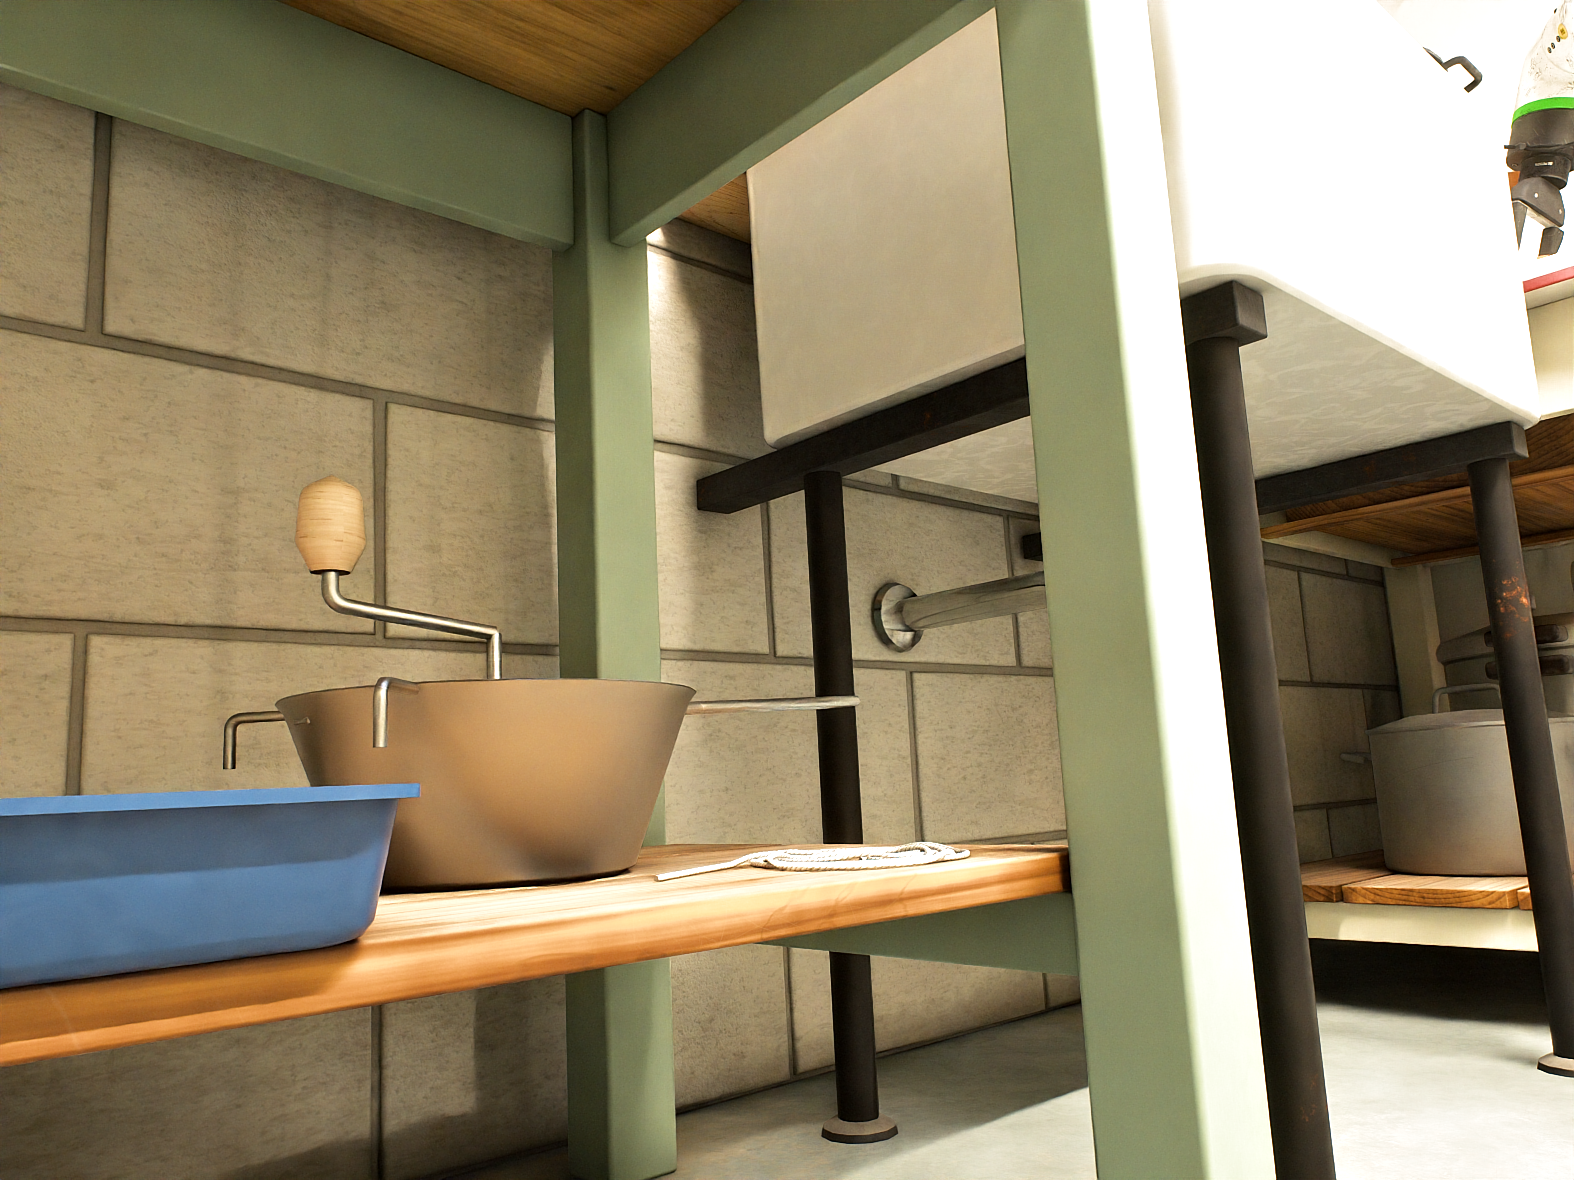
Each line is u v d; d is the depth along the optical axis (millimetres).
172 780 797
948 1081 1089
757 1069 1087
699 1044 1049
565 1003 967
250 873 313
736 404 1198
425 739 506
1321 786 1949
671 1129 869
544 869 529
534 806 521
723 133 851
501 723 509
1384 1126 891
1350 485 1182
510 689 507
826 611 997
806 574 1228
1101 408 569
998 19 636
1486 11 2190
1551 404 1190
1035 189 609
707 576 1139
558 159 961
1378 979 1482
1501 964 1542
